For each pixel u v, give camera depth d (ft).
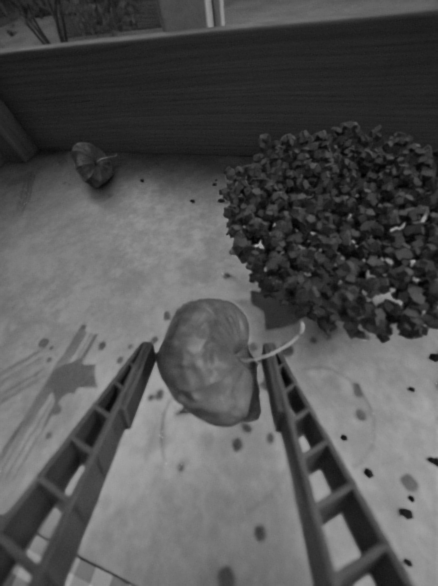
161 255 0.739
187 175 0.947
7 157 1.161
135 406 0.266
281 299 0.370
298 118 0.801
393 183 0.437
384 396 0.471
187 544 0.394
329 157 0.456
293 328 0.566
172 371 0.256
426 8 0.567
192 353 0.246
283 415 0.239
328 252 0.362
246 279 0.655
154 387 0.534
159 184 0.938
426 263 0.328
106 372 0.565
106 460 0.214
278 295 0.370
